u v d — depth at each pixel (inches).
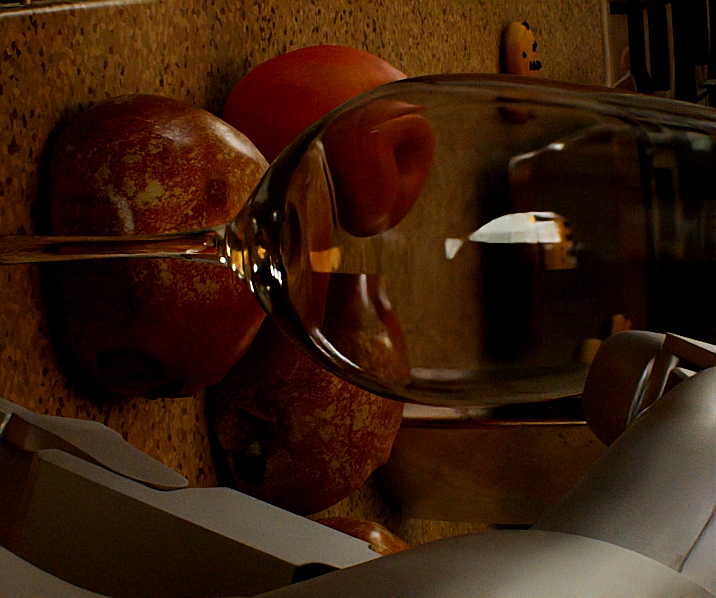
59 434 8.12
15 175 20.63
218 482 26.53
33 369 21.02
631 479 7.00
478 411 32.19
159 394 22.39
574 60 54.31
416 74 37.17
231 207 21.28
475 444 32.36
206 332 21.48
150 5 24.33
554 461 32.26
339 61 25.86
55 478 7.53
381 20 34.81
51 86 21.51
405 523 36.02
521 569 5.18
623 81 54.22
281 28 29.35
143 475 7.82
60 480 7.52
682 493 6.86
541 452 32.13
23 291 20.80
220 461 26.62
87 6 22.49
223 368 22.45
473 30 41.99
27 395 20.86
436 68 38.71
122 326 21.06
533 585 4.98
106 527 7.43
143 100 21.66
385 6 35.09
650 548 6.51
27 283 20.90
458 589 4.72
